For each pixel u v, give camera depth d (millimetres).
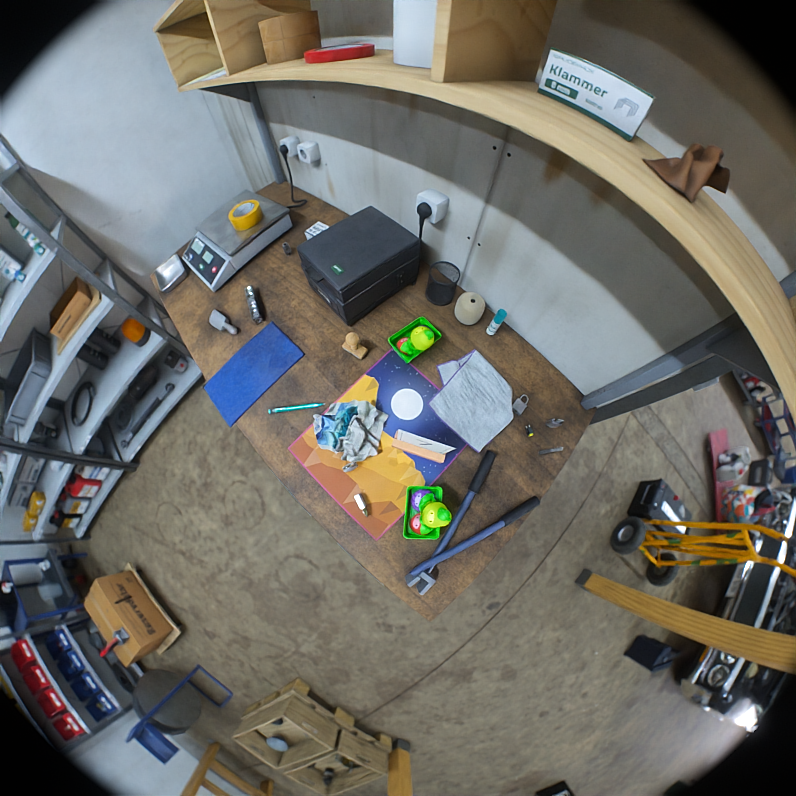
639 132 178
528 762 728
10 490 609
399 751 790
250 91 514
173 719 515
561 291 523
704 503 1337
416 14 114
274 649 1126
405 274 696
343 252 594
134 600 927
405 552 559
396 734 925
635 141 153
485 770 738
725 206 146
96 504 1187
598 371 588
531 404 662
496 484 605
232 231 727
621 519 1361
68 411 967
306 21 179
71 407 955
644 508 1230
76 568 1095
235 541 1330
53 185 365
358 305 663
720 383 1672
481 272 673
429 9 105
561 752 725
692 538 807
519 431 642
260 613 1200
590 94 133
